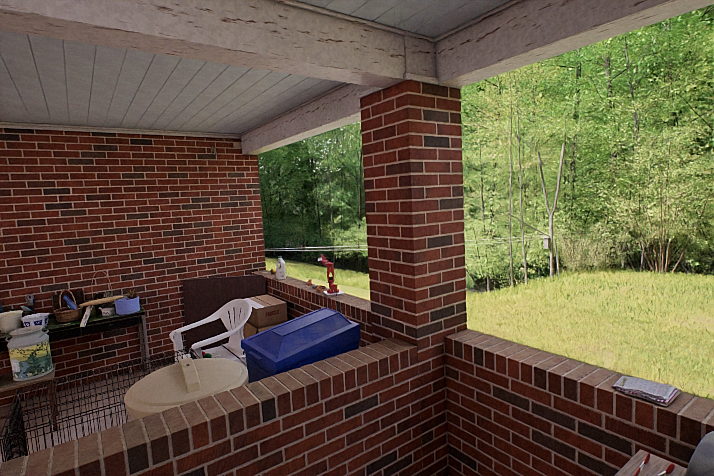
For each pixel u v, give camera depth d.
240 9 1.550
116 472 1.368
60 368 3.824
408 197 2.128
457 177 2.309
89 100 3.020
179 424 1.523
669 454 1.448
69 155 3.785
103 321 3.602
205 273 4.571
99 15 1.288
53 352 3.787
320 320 2.344
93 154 3.895
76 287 3.869
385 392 2.066
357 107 2.792
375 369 2.019
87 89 2.712
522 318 6.328
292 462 1.767
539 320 6.144
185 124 4.014
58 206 3.755
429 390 2.260
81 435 3.056
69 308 3.734
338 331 2.272
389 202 2.260
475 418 2.187
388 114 2.192
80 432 3.098
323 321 2.344
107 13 1.300
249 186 4.822
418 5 1.768
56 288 3.776
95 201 3.926
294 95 3.145
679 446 1.421
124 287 4.105
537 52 1.760
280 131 3.833
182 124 4.007
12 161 3.549
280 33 1.650
